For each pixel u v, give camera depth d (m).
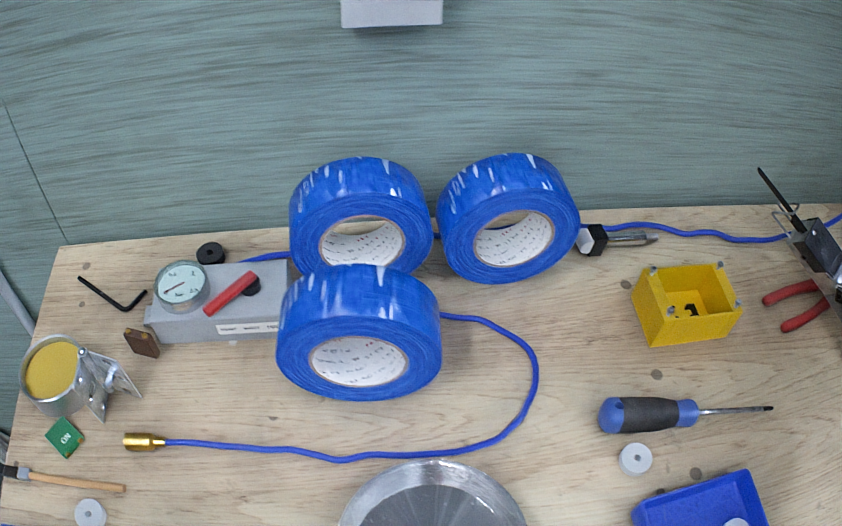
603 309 0.634
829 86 0.624
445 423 0.546
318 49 0.549
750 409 0.543
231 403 0.550
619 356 0.596
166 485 0.491
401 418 0.548
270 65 0.555
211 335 0.583
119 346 0.582
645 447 0.521
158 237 0.681
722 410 0.541
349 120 0.619
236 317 0.565
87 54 0.505
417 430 0.541
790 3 0.532
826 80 0.617
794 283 0.665
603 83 0.612
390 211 0.559
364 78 0.581
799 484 0.496
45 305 0.609
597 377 0.580
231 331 0.580
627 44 0.574
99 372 0.514
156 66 0.533
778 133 0.684
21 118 0.542
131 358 0.574
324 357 0.532
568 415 0.553
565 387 0.573
